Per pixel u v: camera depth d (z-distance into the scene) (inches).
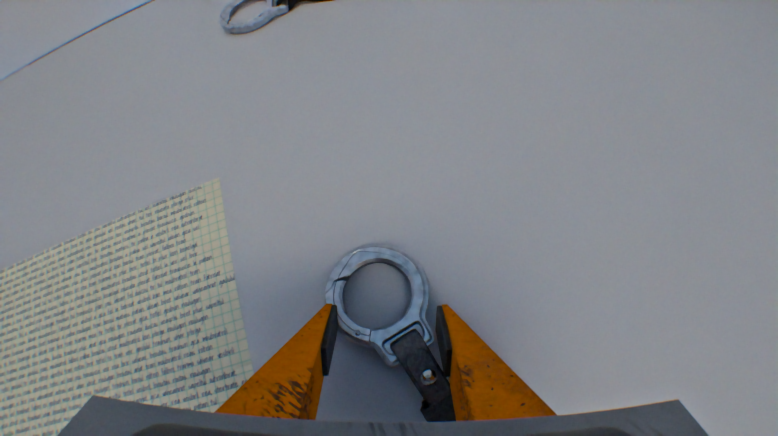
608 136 8.26
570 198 7.75
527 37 9.83
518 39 9.83
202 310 7.67
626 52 9.28
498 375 4.73
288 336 7.26
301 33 10.92
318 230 8.14
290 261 7.92
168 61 11.30
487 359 5.09
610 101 8.66
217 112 9.99
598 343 6.49
